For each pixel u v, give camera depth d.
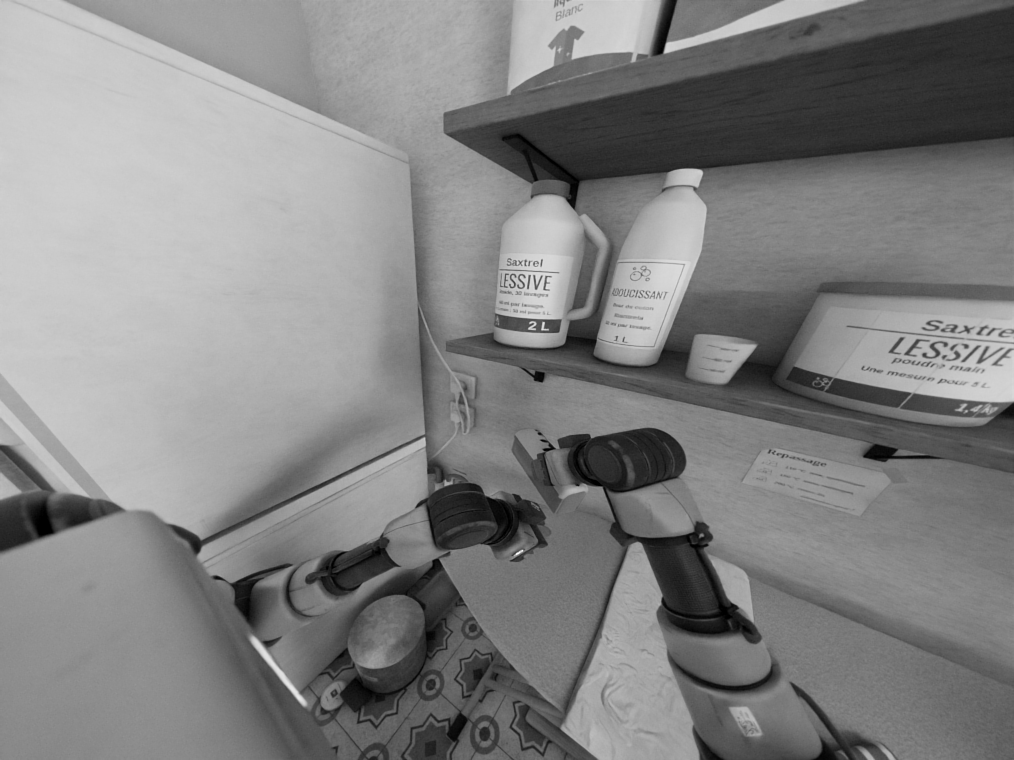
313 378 0.573
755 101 0.256
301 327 0.523
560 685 0.384
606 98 0.265
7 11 0.251
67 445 0.362
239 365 0.471
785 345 0.434
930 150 0.312
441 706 0.880
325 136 0.453
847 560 0.504
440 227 0.652
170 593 0.077
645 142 0.340
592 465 0.305
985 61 0.200
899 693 0.397
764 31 0.207
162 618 0.071
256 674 0.072
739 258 0.422
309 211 0.471
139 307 0.368
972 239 0.320
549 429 0.721
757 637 0.225
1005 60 0.198
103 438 0.383
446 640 1.039
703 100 0.259
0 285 0.292
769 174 0.376
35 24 0.262
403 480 0.909
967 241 0.322
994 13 0.167
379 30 0.551
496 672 0.939
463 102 0.526
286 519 0.639
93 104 0.297
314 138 0.444
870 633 0.466
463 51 0.495
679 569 0.253
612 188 0.465
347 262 0.546
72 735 0.053
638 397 0.577
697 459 0.566
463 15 0.475
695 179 0.305
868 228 0.353
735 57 0.217
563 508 0.429
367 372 0.666
